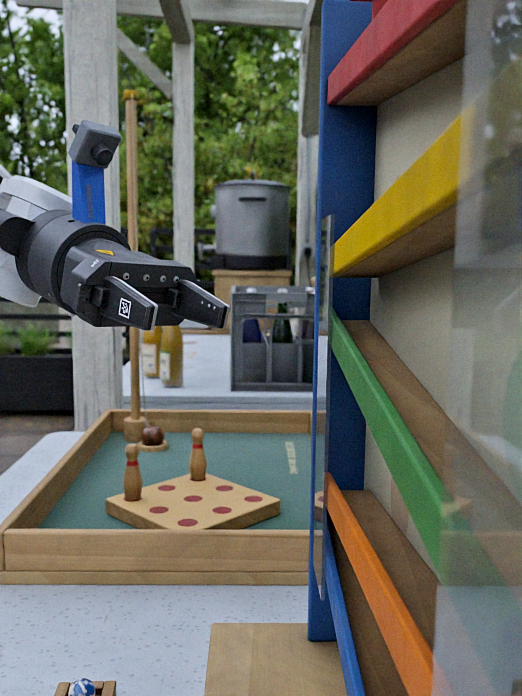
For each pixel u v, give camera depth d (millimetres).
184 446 1231
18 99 19181
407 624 267
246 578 751
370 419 339
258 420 1328
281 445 1245
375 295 545
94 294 529
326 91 544
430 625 300
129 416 1322
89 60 1421
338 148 551
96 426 1197
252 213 3010
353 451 587
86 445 1119
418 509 242
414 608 319
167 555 746
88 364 1514
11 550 742
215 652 595
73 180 607
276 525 876
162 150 14754
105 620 678
